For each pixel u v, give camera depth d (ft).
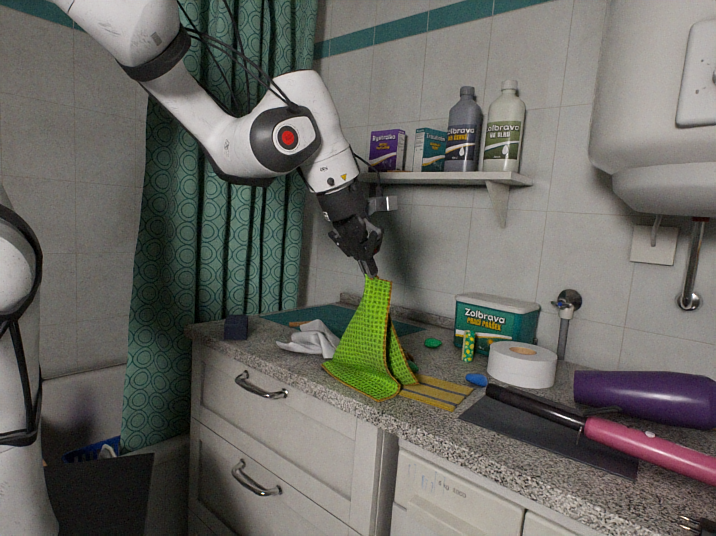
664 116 1.826
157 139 3.685
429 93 4.164
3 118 4.379
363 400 2.387
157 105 3.645
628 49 2.006
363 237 2.405
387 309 2.452
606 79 2.170
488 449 1.966
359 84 4.721
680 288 2.973
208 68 3.871
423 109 4.216
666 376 2.301
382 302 2.472
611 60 2.131
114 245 5.338
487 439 2.056
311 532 2.768
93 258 5.181
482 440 2.043
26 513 1.582
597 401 2.441
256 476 3.087
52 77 4.636
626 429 1.951
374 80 4.585
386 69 4.477
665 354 3.048
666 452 1.836
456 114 3.624
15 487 1.541
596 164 2.433
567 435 2.134
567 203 3.414
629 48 2.000
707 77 1.656
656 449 1.856
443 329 4.072
